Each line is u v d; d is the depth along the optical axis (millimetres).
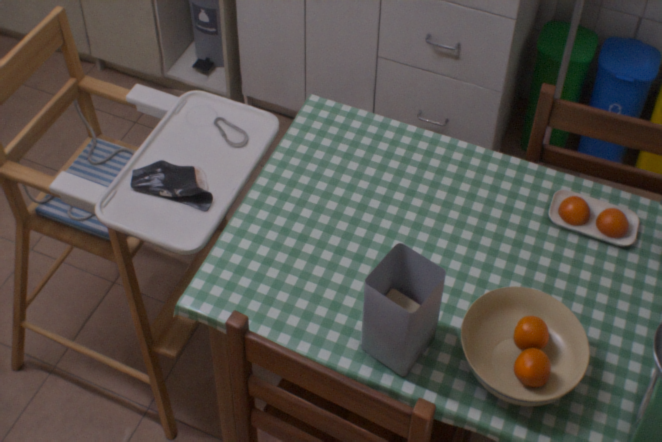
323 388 1573
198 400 2513
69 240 2158
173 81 3409
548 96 2035
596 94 2961
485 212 1981
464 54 2771
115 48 3345
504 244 1918
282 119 3329
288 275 1848
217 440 2430
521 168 2078
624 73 2849
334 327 1761
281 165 2068
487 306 1742
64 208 2196
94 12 3266
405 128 2164
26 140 2136
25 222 2193
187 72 3351
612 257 1900
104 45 3359
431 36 2778
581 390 1675
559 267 1878
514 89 3149
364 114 2196
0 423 2451
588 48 2925
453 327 1767
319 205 1984
